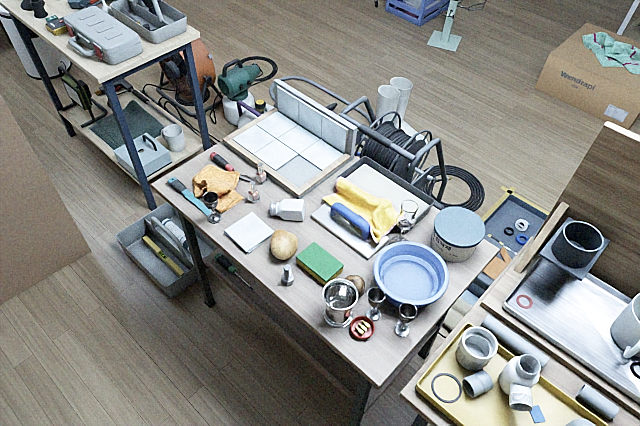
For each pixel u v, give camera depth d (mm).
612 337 1091
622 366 1049
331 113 1516
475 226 1299
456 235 1278
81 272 2122
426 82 3077
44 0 2054
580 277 1038
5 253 1887
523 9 3699
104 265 2147
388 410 1780
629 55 2846
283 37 3369
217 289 2084
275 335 1956
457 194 2471
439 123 2824
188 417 1747
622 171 995
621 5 3771
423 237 1383
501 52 3316
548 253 1076
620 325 1056
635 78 2740
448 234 1280
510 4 3744
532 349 1055
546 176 2569
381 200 1382
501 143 2726
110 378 1830
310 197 1469
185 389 1810
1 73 3019
